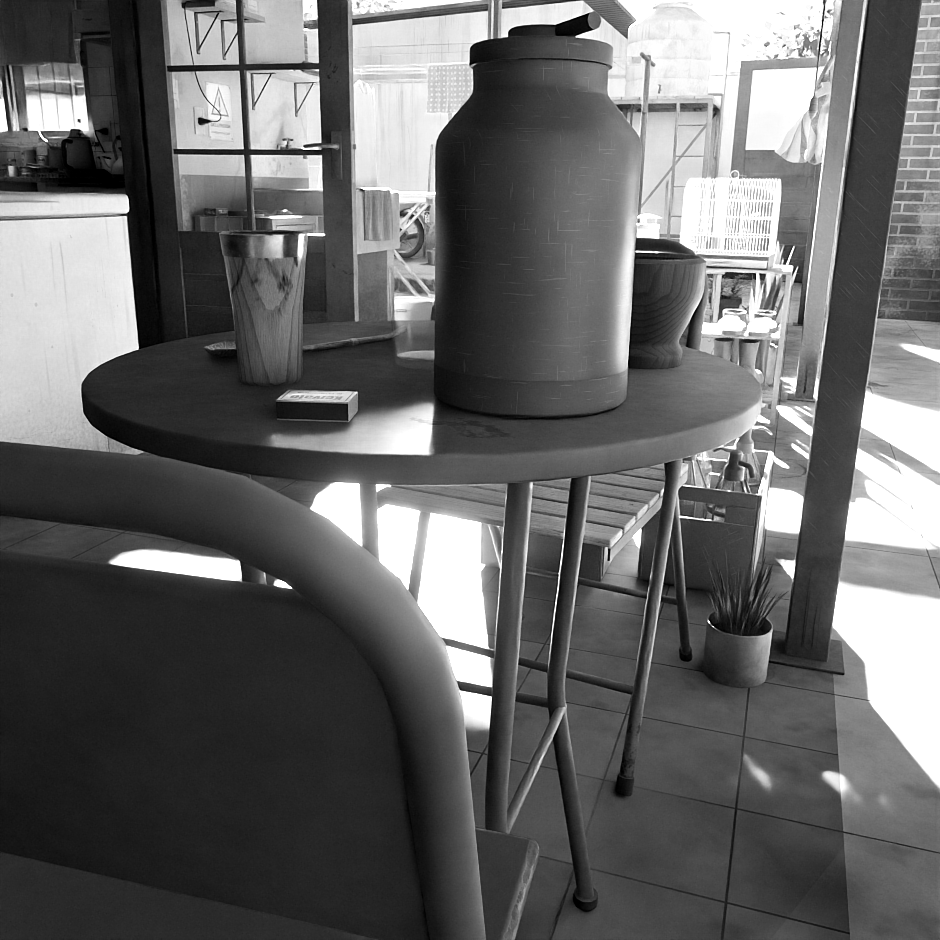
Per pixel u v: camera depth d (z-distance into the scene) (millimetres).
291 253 751
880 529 2515
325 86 3535
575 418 686
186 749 306
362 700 268
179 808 329
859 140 1526
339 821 307
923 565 2276
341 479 594
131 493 240
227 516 235
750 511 2015
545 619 1961
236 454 609
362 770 287
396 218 4883
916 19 1454
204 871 349
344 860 319
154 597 267
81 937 556
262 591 259
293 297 768
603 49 646
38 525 2452
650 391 781
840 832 1322
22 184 5178
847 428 1656
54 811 354
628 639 1879
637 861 1259
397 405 718
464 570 2206
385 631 243
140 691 295
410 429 648
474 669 1754
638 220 7430
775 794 1403
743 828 1327
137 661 286
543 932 1136
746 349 3558
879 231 1553
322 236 3707
